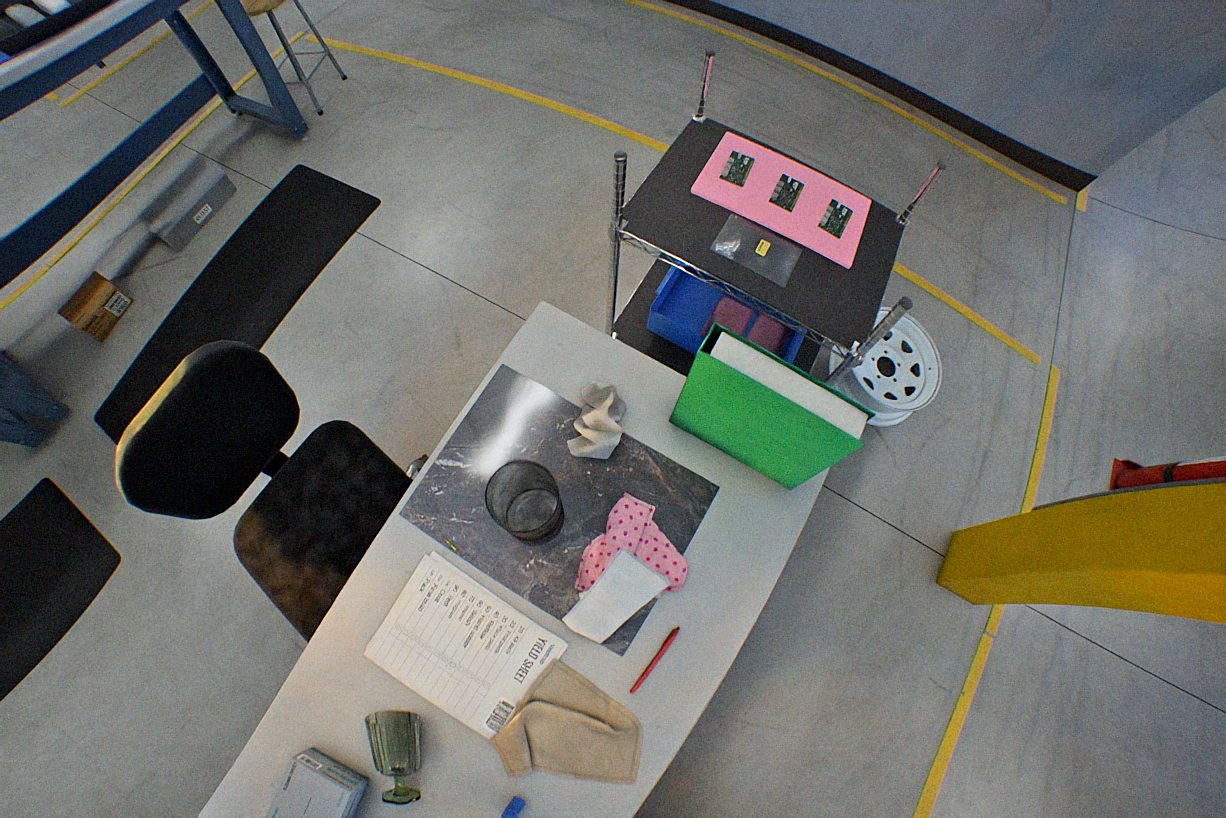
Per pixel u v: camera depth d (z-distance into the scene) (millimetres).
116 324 1972
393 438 1773
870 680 1464
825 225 1140
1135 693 1404
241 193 2197
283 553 1178
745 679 1491
